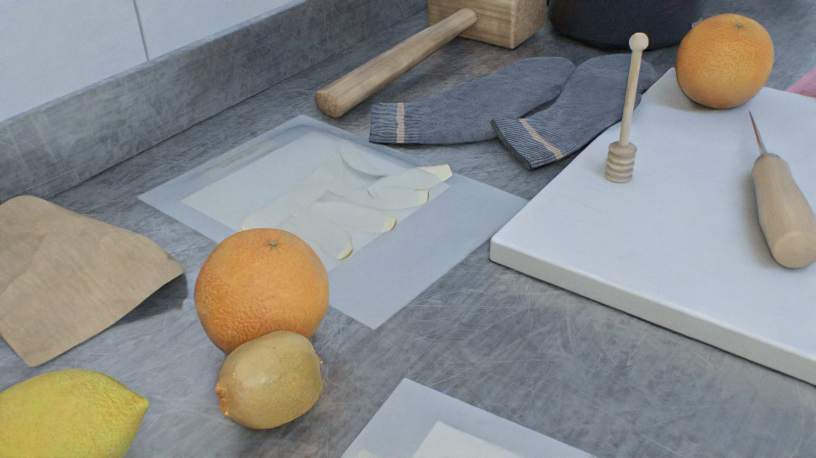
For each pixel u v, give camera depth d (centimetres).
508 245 50.8
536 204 54.5
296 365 39.2
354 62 81.7
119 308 48.4
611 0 78.7
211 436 40.7
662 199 54.6
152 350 46.2
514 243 50.7
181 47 67.5
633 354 44.8
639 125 63.9
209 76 70.0
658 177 57.1
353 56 83.1
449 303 49.0
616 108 65.0
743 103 64.6
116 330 47.7
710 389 42.4
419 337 46.5
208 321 42.1
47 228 50.9
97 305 48.2
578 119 67.2
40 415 35.1
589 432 40.2
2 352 46.4
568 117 68.0
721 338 44.4
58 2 59.6
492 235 55.0
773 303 45.1
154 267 49.5
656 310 46.1
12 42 57.7
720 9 92.0
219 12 73.0
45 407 35.4
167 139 68.4
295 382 39.0
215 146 67.1
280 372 38.6
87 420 35.7
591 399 42.1
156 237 55.9
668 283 46.9
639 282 47.1
